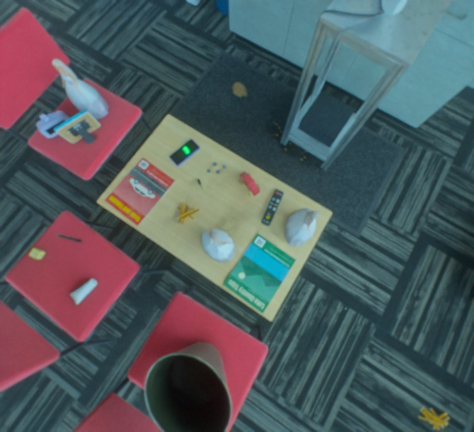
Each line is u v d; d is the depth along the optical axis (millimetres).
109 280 1100
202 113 1860
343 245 1633
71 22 2064
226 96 1899
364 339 1495
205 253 1164
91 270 1109
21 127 1818
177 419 786
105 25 2061
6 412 1381
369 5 954
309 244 1180
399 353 1478
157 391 801
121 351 1463
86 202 1684
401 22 935
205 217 1206
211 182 1251
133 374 1011
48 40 1157
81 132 1199
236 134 1820
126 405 892
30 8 2096
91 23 2064
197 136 1314
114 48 2004
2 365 773
